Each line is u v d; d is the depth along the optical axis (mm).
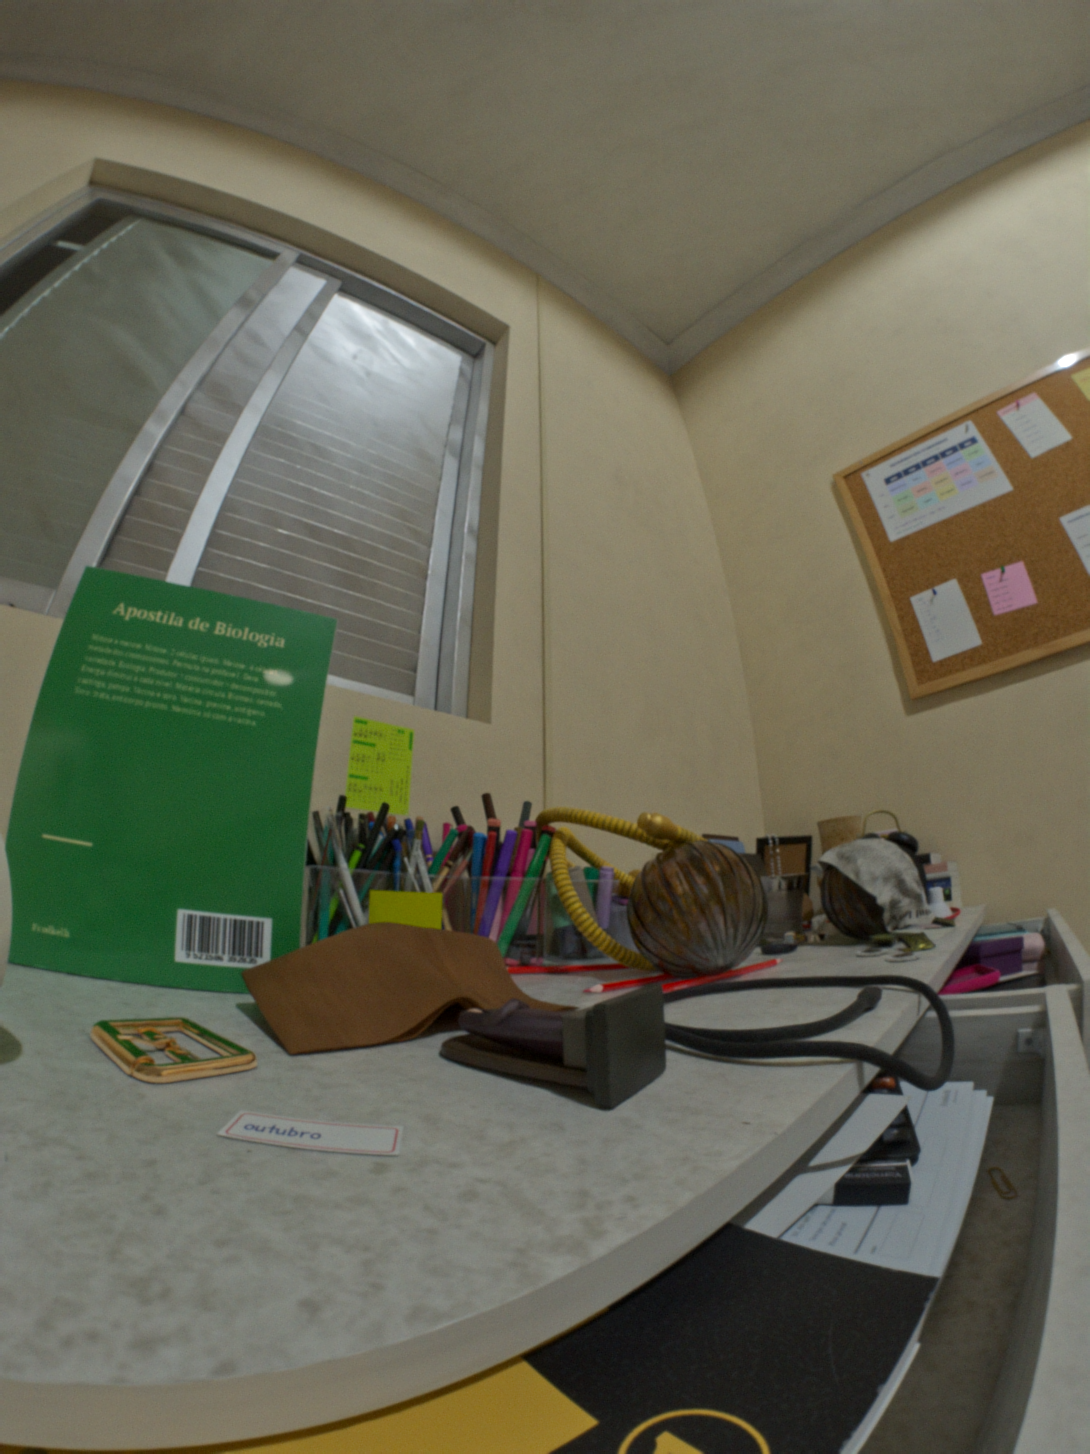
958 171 562
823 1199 138
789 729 1031
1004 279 573
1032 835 586
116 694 267
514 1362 52
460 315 944
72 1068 102
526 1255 64
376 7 373
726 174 842
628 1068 146
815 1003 245
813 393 1057
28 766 224
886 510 875
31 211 322
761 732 1088
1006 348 613
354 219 756
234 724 308
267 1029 200
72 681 251
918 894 430
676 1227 75
